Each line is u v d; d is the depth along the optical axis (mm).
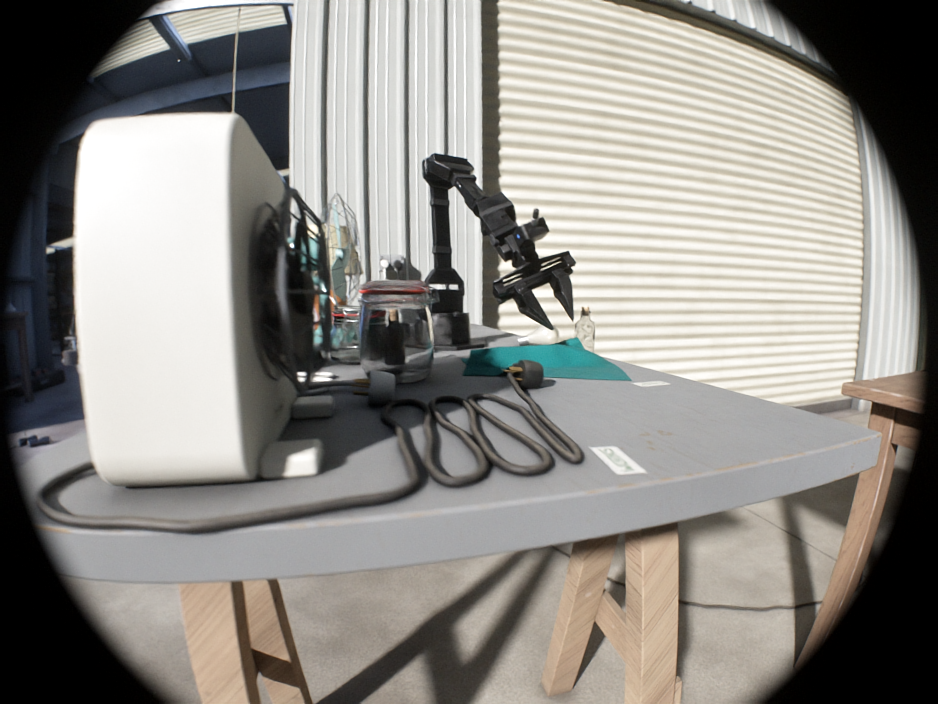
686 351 2482
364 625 1031
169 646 883
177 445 224
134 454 218
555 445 308
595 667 884
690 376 2504
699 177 2333
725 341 2530
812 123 2516
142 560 193
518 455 305
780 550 1268
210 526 195
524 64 2031
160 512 212
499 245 718
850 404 2914
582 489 249
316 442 289
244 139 243
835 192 2616
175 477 230
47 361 4039
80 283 203
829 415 2770
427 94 1852
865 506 672
